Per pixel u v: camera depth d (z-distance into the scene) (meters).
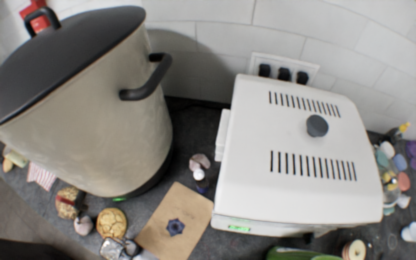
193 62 0.506
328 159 0.222
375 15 0.228
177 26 0.413
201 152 0.508
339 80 0.413
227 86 0.558
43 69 0.121
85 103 0.160
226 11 0.354
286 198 0.197
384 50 0.279
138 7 0.240
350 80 0.397
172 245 0.351
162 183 0.452
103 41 0.151
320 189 0.196
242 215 0.197
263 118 0.273
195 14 0.375
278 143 0.244
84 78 0.145
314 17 0.301
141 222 0.385
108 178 0.269
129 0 0.358
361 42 0.296
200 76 0.548
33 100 0.107
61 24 0.178
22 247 0.586
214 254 0.337
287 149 0.237
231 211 0.200
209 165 0.456
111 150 0.231
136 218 0.391
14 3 0.326
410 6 0.161
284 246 0.335
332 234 0.332
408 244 0.240
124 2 0.363
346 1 0.239
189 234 0.368
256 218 0.195
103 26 0.167
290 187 0.202
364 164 0.209
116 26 0.171
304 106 0.288
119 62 0.179
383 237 0.285
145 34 0.234
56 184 0.434
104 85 0.172
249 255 0.331
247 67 0.478
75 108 0.153
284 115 0.276
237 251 0.339
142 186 0.373
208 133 0.549
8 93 0.106
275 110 0.284
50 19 0.148
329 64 0.385
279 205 0.196
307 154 0.230
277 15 0.329
